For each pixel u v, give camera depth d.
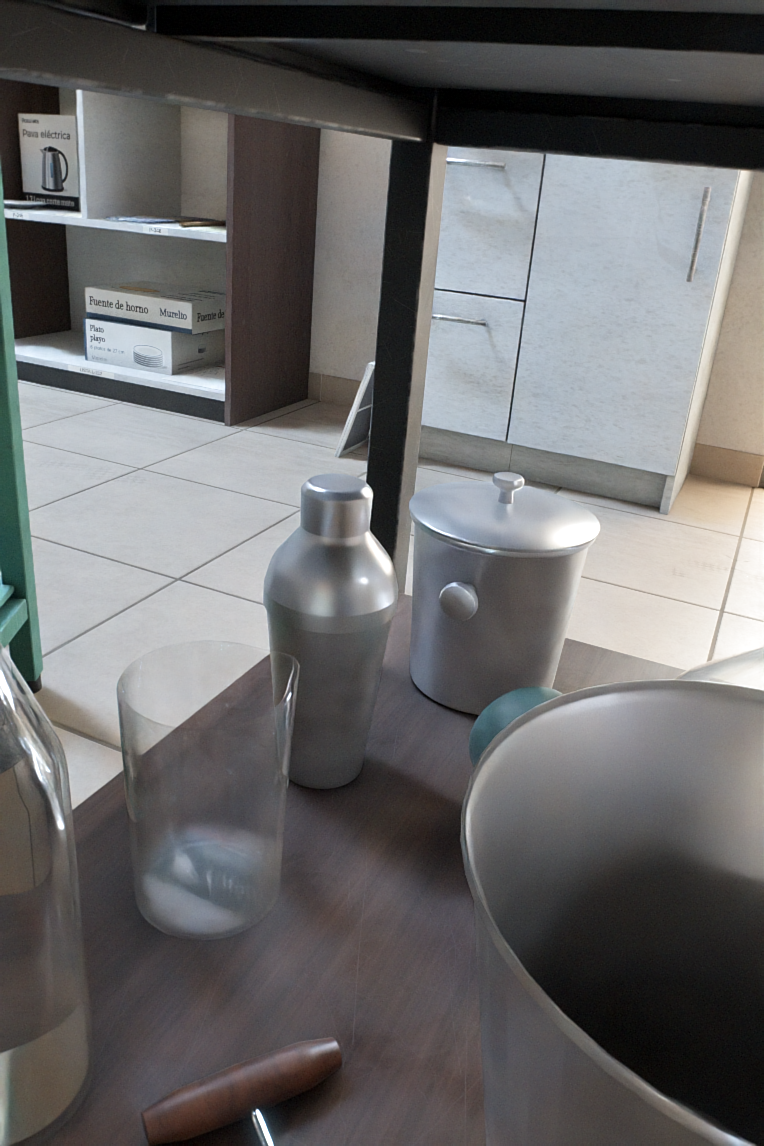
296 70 0.553
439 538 0.664
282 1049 0.409
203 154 2.436
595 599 1.467
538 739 0.341
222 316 2.396
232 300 2.113
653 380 1.784
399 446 0.864
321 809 0.598
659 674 0.805
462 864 0.561
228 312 2.125
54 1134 0.382
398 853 0.565
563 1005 0.396
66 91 2.549
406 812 0.602
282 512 1.717
